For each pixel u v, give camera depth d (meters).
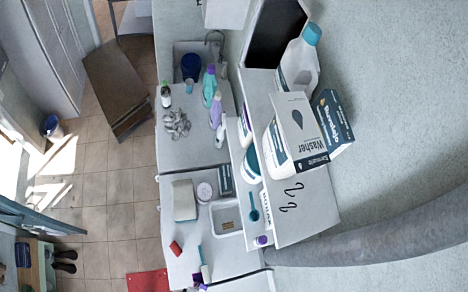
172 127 1.521
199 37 2.103
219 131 1.402
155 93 2.748
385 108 0.446
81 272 1.664
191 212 1.232
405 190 0.389
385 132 0.454
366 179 0.535
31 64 1.360
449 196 0.218
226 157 1.536
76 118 2.316
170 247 1.169
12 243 1.105
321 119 0.603
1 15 0.753
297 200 0.647
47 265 1.466
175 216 1.201
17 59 1.202
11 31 0.944
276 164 0.597
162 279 1.893
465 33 0.165
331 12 0.596
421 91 0.322
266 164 0.667
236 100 1.810
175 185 1.261
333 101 0.561
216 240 1.290
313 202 0.657
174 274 1.146
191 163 1.456
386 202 0.455
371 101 0.495
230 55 1.875
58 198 1.876
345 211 0.632
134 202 2.142
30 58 1.302
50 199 1.833
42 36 1.283
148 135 2.490
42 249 1.354
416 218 0.293
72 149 2.150
